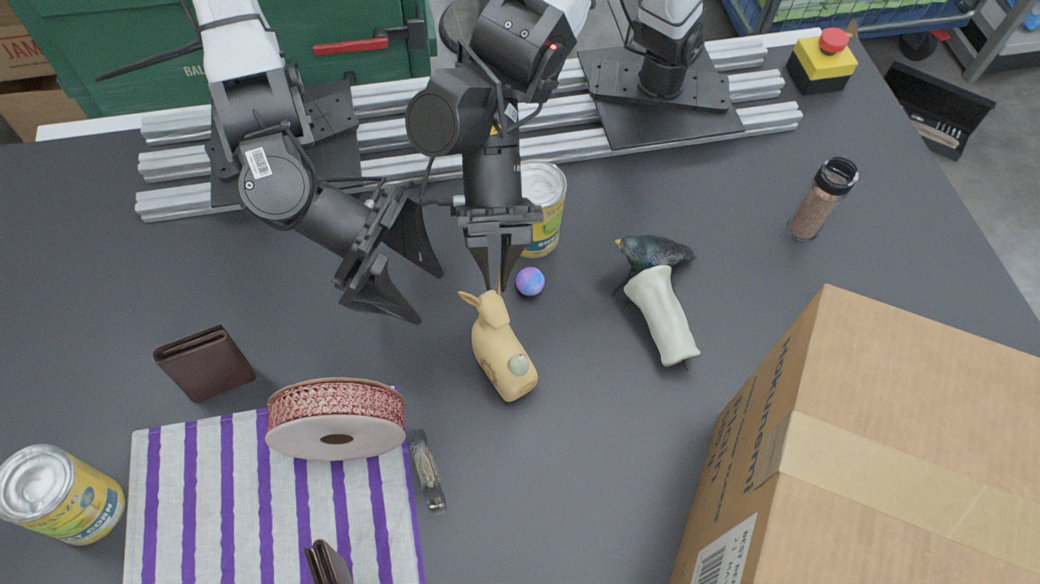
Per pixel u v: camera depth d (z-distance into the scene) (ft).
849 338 1.761
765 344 2.854
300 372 2.748
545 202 2.744
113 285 2.920
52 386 2.696
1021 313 2.953
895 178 3.297
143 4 4.810
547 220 2.808
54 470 2.189
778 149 3.369
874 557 1.503
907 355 1.742
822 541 1.517
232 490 2.515
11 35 5.941
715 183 3.258
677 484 2.565
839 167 2.762
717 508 2.064
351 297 2.280
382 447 2.491
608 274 3.001
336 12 5.201
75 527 2.270
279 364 2.762
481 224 2.132
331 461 2.574
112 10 4.854
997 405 1.682
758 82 3.448
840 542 1.517
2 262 2.963
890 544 1.517
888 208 3.209
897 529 1.533
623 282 2.983
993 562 1.504
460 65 2.032
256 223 3.090
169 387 2.705
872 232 3.141
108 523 2.402
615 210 3.169
